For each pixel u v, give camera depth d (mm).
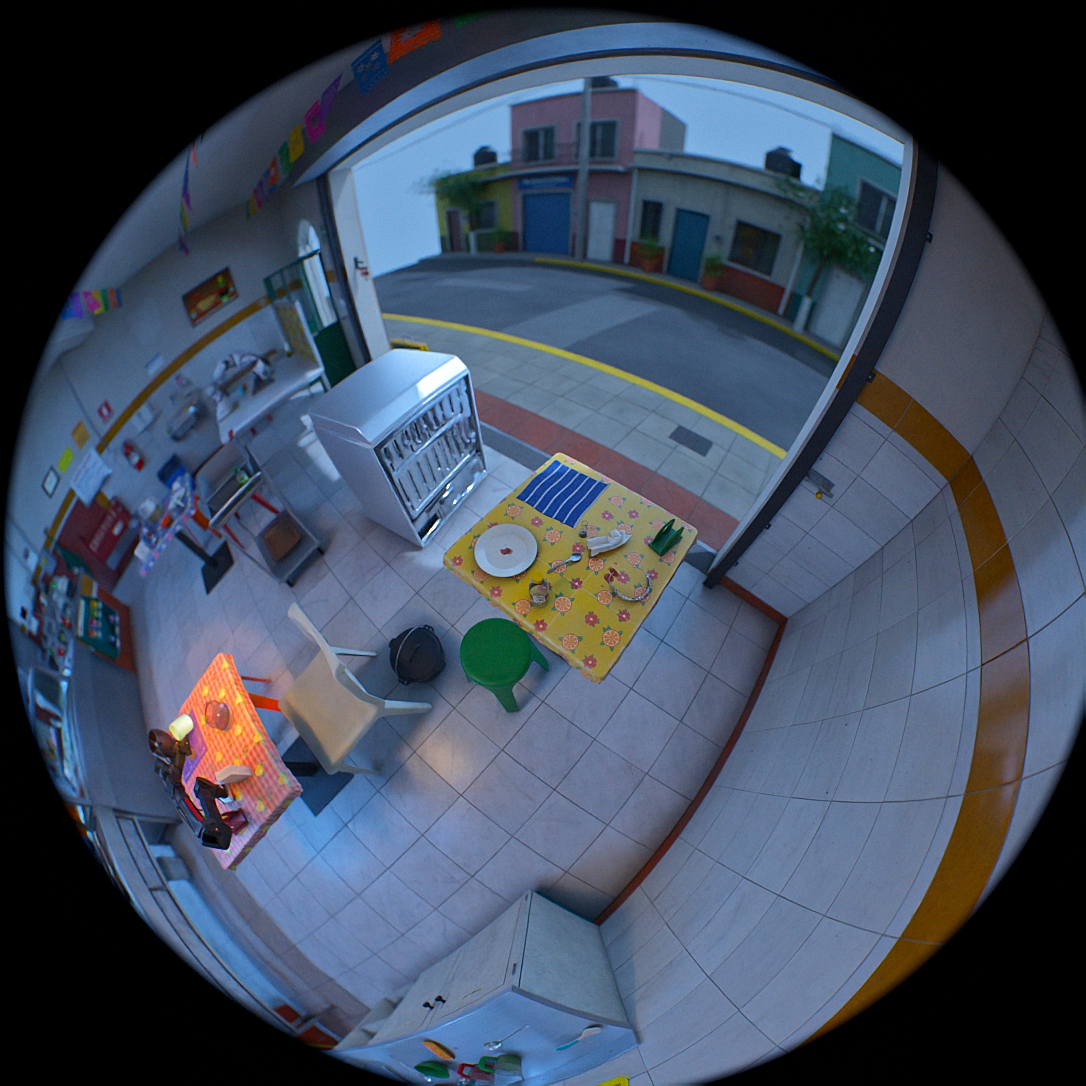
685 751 1426
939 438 560
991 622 282
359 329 2386
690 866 846
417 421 1487
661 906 736
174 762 430
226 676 832
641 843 1177
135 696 1074
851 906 194
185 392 1906
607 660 962
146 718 1064
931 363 445
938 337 366
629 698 1585
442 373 1504
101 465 1072
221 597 1773
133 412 1304
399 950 717
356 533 2102
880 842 276
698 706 1550
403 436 1448
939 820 166
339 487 2344
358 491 1810
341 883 917
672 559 1152
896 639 672
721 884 625
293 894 771
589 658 966
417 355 1588
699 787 1318
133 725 858
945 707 340
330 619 1759
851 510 1028
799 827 567
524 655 1262
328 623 1744
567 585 1094
